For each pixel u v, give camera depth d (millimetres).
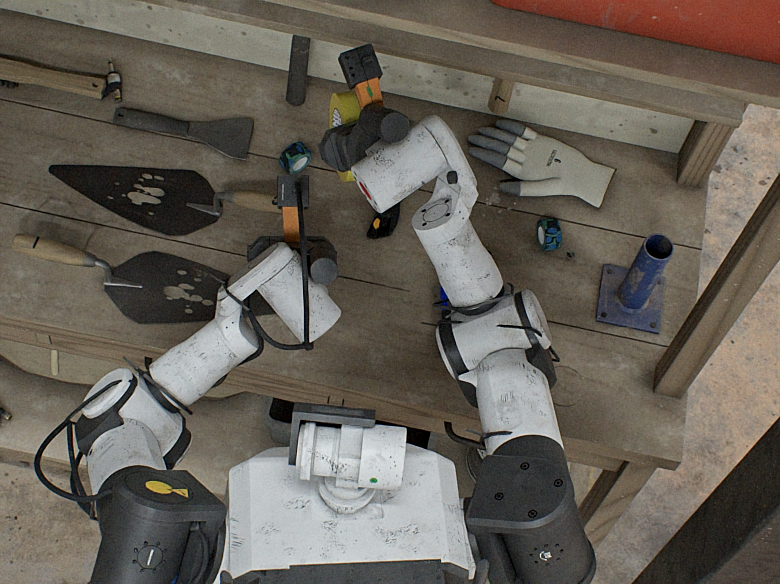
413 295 2182
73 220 2189
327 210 2238
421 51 1923
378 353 2132
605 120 2303
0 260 2147
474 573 1469
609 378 2146
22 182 2212
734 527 1835
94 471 1653
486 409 1687
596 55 1470
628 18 1459
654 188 2309
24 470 2892
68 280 2142
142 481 1528
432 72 2280
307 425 1465
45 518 2851
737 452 3048
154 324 2121
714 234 3293
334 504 1507
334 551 1500
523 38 1471
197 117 2295
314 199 2245
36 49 2326
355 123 1820
